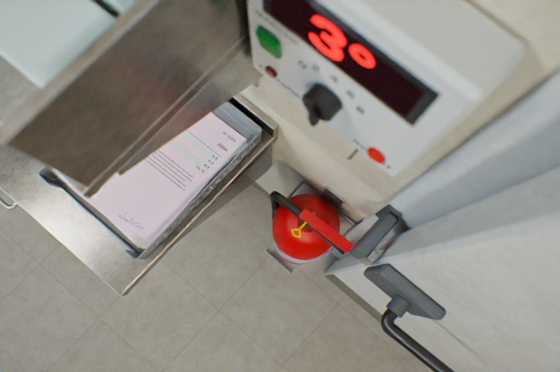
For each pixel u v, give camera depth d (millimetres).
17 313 1892
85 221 1035
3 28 455
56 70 448
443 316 816
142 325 1888
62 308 1896
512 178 514
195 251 1940
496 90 436
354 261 1257
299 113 866
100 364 1861
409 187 750
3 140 364
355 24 383
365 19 368
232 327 1889
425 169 685
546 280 422
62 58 450
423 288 805
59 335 1878
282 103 887
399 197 818
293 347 1878
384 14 363
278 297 1911
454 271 597
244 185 1296
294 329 1890
